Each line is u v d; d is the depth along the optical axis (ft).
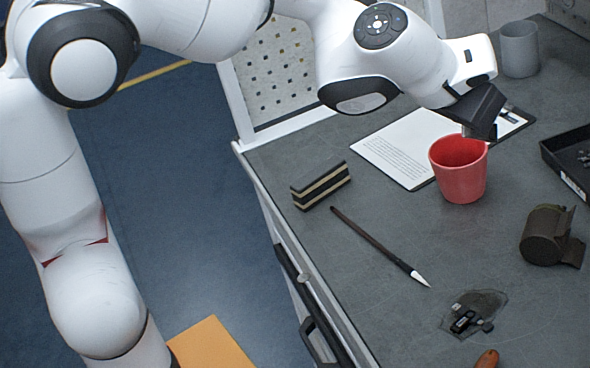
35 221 3.144
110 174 11.392
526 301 4.137
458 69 3.611
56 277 3.319
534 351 3.878
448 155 4.957
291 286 6.220
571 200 4.658
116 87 2.879
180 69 13.524
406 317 4.240
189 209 10.280
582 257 4.276
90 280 3.233
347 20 3.625
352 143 5.619
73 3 2.860
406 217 4.876
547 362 3.811
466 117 3.729
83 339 3.190
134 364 3.637
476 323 4.074
